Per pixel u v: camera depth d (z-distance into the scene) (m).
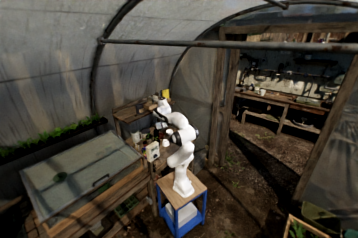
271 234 1.771
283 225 1.850
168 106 1.527
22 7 1.846
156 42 0.779
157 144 1.446
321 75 2.907
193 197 1.509
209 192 2.245
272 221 1.894
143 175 1.568
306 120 3.153
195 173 2.486
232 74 1.996
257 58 3.574
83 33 2.176
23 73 1.441
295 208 2.026
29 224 1.181
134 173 1.537
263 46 0.495
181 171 1.495
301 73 3.161
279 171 2.556
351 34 10.209
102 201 1.332
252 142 3.229
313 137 3.331
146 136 2.025
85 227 1.194
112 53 1.989
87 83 1.868
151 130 2.290
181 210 1.766
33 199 1.116
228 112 2.216
